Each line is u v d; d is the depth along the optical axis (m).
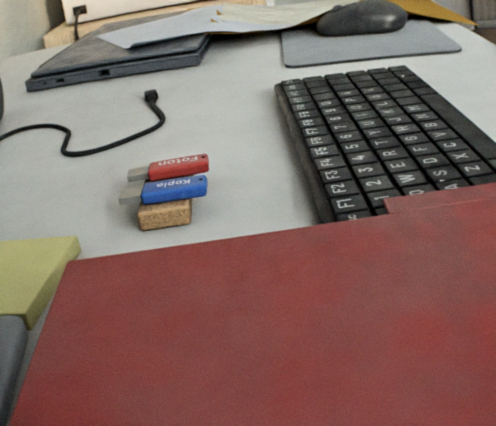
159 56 0.738
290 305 0.206
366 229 0.243
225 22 0.846
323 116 0.466
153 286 0.227
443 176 0.347
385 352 0.178
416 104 0.461
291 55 0.700
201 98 0.607
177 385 0.178
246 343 0.191
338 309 0.200
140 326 0.206
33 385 0.184
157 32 0.842
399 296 0.201
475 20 3.932
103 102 0.651
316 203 0.356
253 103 0.568
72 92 0.717
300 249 0.236
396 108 0.458
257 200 0.390
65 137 0.548
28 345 0.285
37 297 0.305
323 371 0.175
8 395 0.245
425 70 0.599
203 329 0.200
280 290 0.214
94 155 0.506
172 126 0.542
